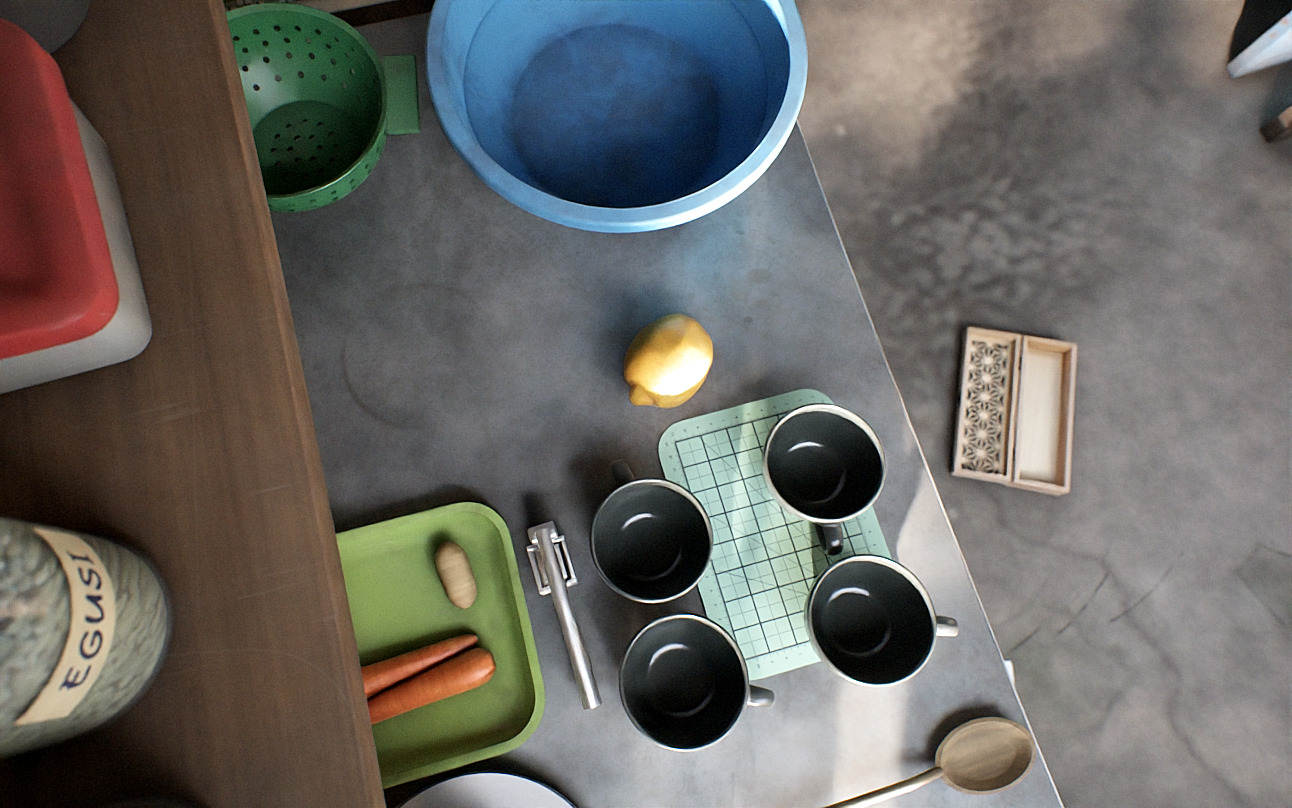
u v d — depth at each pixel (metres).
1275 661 1.609
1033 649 1.599
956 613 0.773
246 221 0.417
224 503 0.382
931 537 0.790
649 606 0.766
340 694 0.363
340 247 0.848
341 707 0.361
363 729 0.366
